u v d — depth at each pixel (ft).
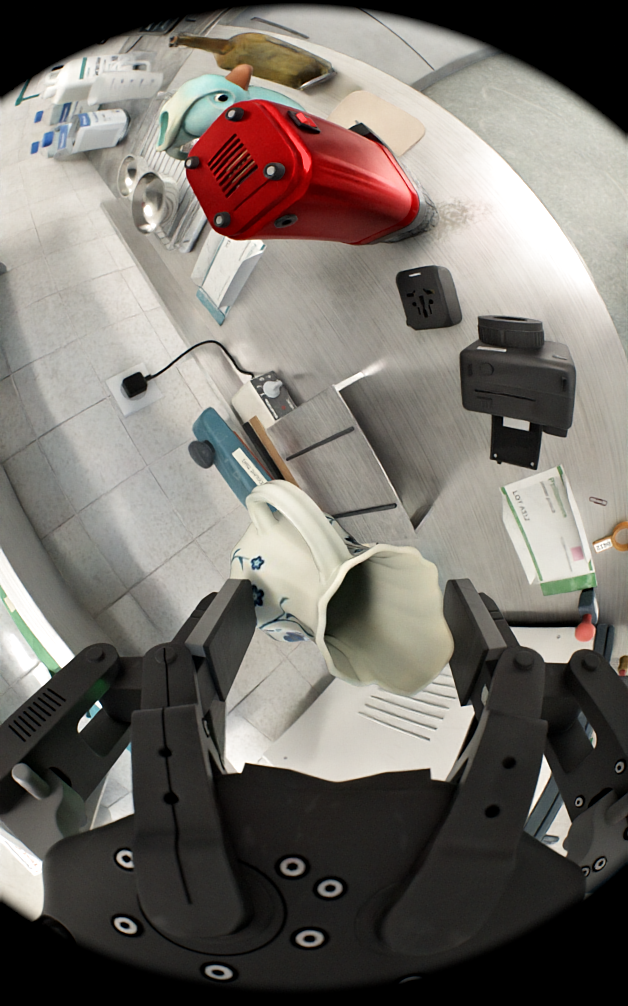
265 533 0.386
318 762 1.382
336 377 1.549
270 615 0.354
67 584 1.353
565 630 1.160
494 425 1.100
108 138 0.982
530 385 0.632
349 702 1.725
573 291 0.587
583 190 0.955
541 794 0.546
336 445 1.474
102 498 1.561
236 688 1.779
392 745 1.265
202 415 1.557
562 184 1.103
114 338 1.678
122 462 1.647
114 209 1.609
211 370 1.947
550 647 1.155
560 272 0.581
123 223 1.658
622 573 0.874
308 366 1.627
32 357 1.366
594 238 1.305
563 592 1.174
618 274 1.347
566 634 1.136
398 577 0.319
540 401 0.633
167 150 0.587
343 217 0.535
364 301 1.194
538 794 0.551
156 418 1.788
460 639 0.252
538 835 0.372
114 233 1.684
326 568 0.271
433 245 0.843
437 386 1.209
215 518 1.905
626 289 1.373
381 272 1.055
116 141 1.074
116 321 1.689
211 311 1.838
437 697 1.392
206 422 1.552
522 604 1.424
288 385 1.807
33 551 1.044
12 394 1.292
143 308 1.800
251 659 1.870
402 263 0.973
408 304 0.917
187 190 1.174
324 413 1.412
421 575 0.296
